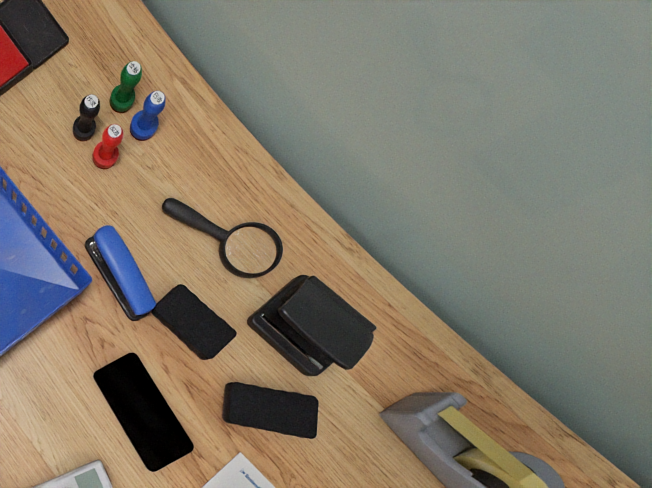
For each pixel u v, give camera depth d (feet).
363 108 2.095
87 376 2.212
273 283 2.291
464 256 2.210
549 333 2.185
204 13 2.464
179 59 2.462
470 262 2.209
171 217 2.339
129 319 2.257
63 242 2.315
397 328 2.263
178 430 2.146
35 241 2.300
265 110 2.488
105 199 2.351
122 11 2.497
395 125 2.081
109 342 2.239
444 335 2.260
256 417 2.126
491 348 2.406
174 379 2.215
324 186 2.485
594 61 1.623
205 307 2.201
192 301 2.205
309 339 2.014
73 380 2.208
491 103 1.831
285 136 2.485
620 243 1.840
